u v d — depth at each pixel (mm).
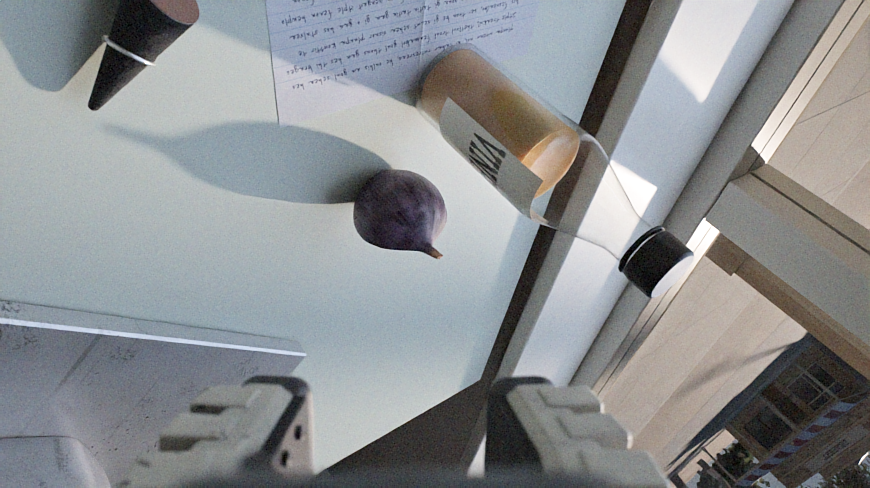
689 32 420
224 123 275
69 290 285
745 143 567
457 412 907
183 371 352
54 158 239
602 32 405
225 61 255
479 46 342
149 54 215
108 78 218
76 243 270
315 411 524
